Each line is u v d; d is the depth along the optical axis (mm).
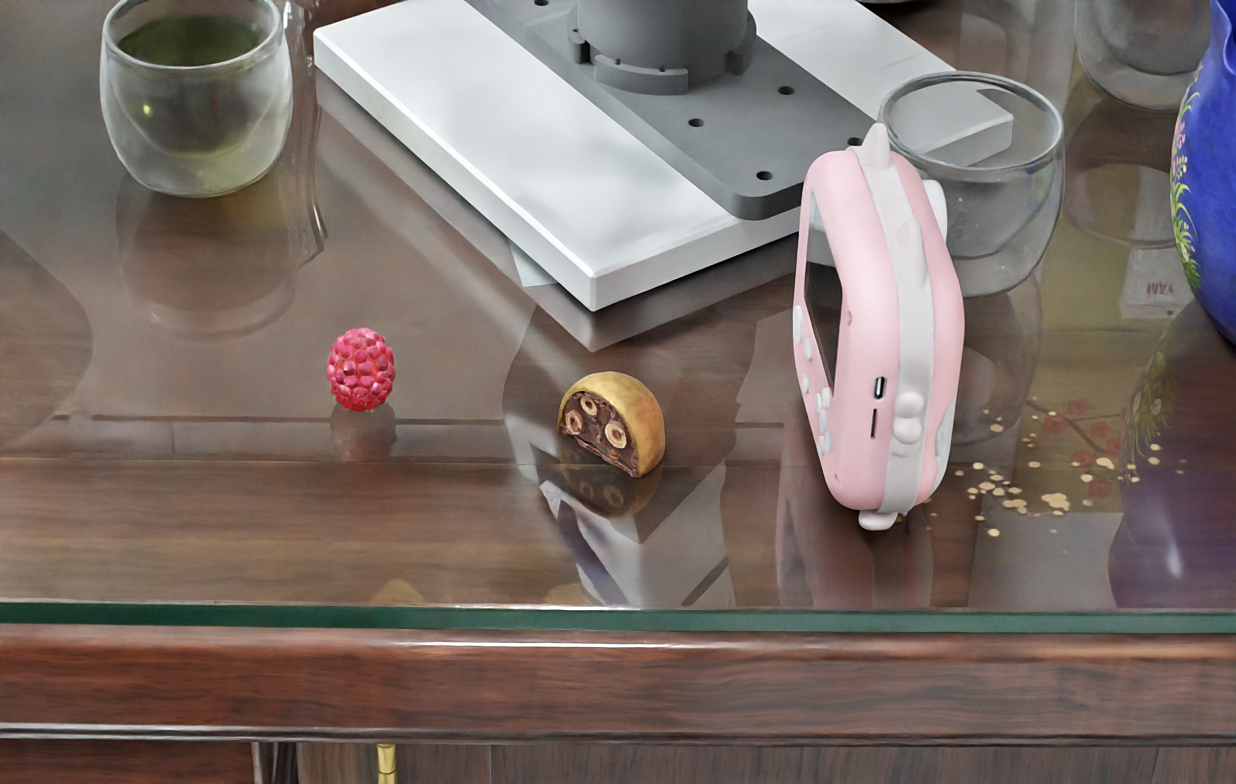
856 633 810
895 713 821
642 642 805
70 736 830
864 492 808
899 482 805
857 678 811
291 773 1444
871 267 780
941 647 808
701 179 939
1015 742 838
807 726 823
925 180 836
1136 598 825
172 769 854
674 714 819
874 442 796
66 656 801
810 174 831
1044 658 809
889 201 800
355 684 809
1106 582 830
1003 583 829
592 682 810
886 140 814
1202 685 816
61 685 808
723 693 814
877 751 963
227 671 805
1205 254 877
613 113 975
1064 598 824
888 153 814
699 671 808
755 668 808
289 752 1456
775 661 807
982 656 808
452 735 825
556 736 826
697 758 964
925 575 831
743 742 836
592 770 966
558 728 822
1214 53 857
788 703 817
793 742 836
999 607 820
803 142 950
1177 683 815
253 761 852
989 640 809
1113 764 970
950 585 828
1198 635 812
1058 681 814
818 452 841
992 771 971
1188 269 897
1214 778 974
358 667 805
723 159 940
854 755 964
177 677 807
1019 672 811
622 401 837
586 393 845
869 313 775
